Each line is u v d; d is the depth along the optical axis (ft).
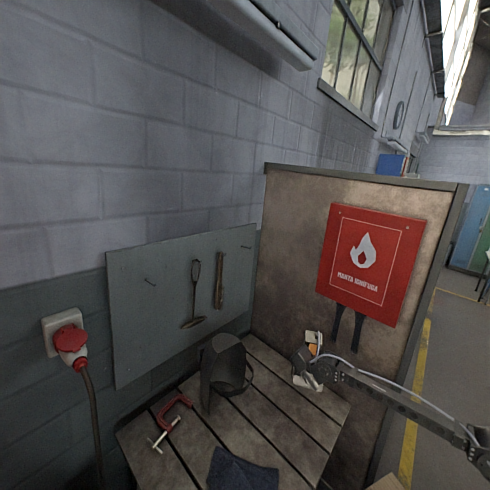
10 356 2.146
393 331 3.321
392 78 9.117
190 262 3.367
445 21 16.682
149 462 2.750
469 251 18.400
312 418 3.430
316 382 2.649
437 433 2.004
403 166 10.102
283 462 2.888
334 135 6.305
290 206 4.150
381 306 3.220
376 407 3.632
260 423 3.283
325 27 4.774
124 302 2.737
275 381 3.949
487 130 18.004
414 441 6.301
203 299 3.753
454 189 2.674
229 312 4.372
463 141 19.046
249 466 2.746
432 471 5.724
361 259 3.310
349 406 3.672
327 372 2.500
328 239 3.595
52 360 2.405
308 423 3.357
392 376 3.415
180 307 3.420
